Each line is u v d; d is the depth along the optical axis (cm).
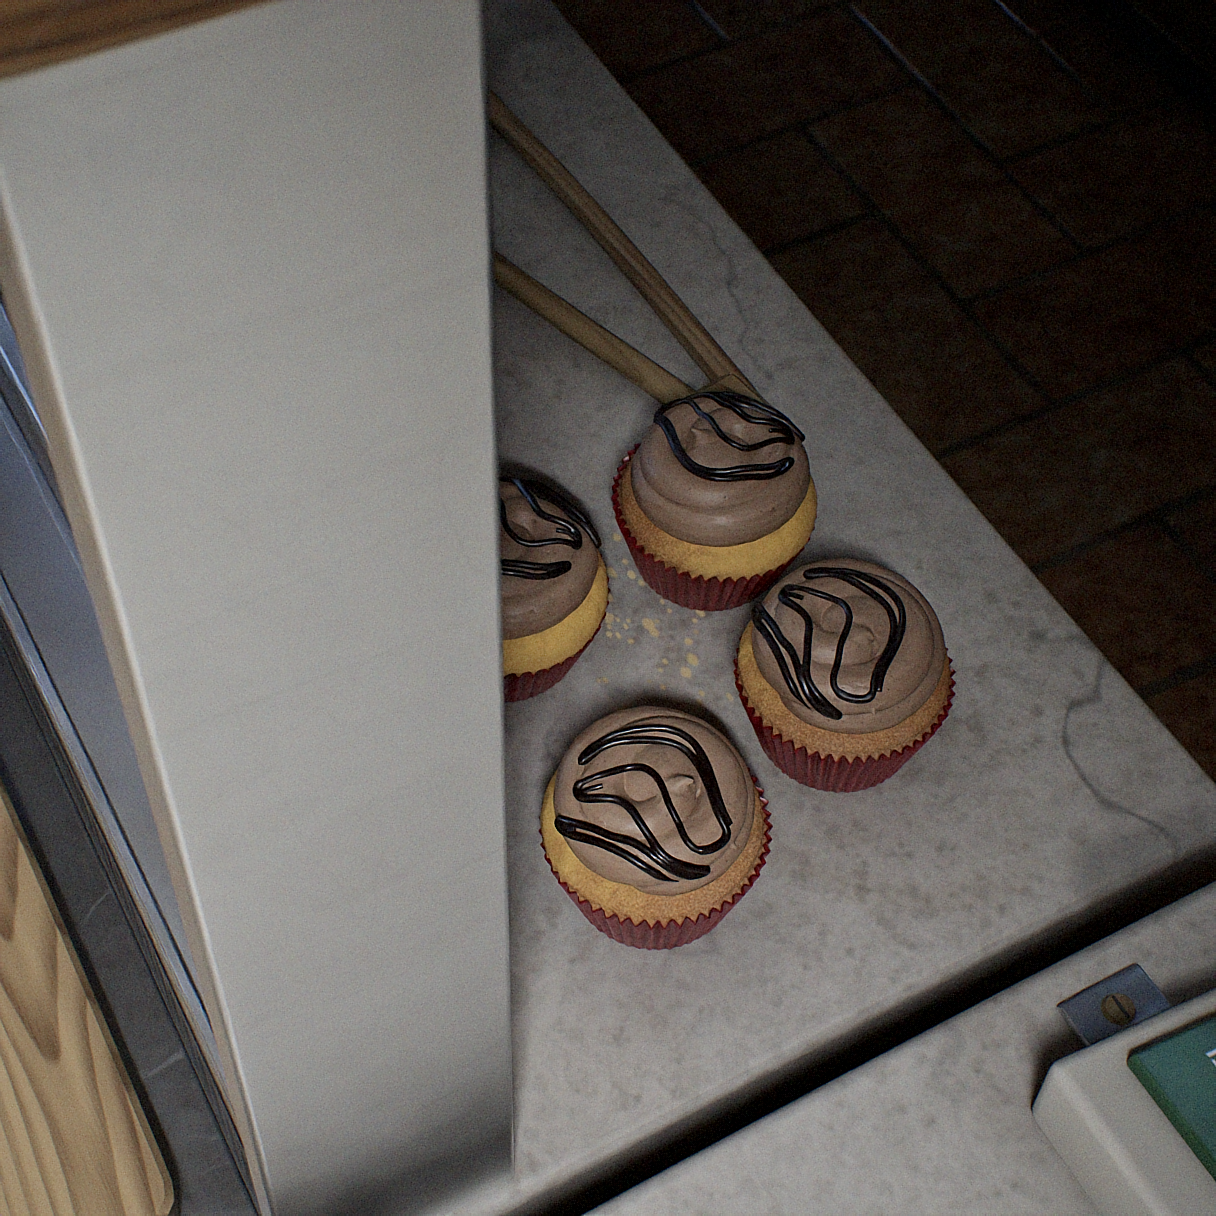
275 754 35.8
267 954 40.8
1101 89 225.7
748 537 64.6
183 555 30.8
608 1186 58.9
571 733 65.4
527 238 79.5
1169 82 226.2
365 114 26.4
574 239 79.6
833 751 61.3
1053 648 67.9
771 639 61.2
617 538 70.3
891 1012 60.5
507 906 44.6
